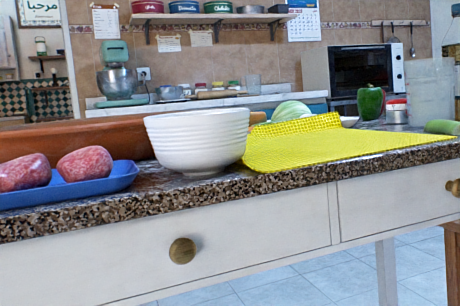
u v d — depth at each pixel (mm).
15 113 4559
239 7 2963
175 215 570
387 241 1429
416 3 3807
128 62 2833
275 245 634
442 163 763
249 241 616
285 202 637
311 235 659
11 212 480
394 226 726
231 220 603
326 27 3441
